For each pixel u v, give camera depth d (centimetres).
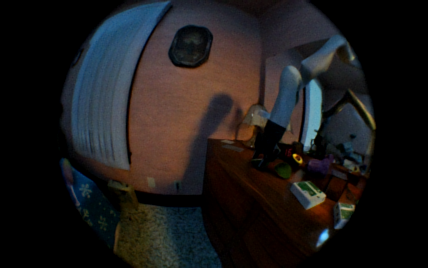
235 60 79.6
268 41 71.7
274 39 63.1
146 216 58.2
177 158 79.3
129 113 60.4
